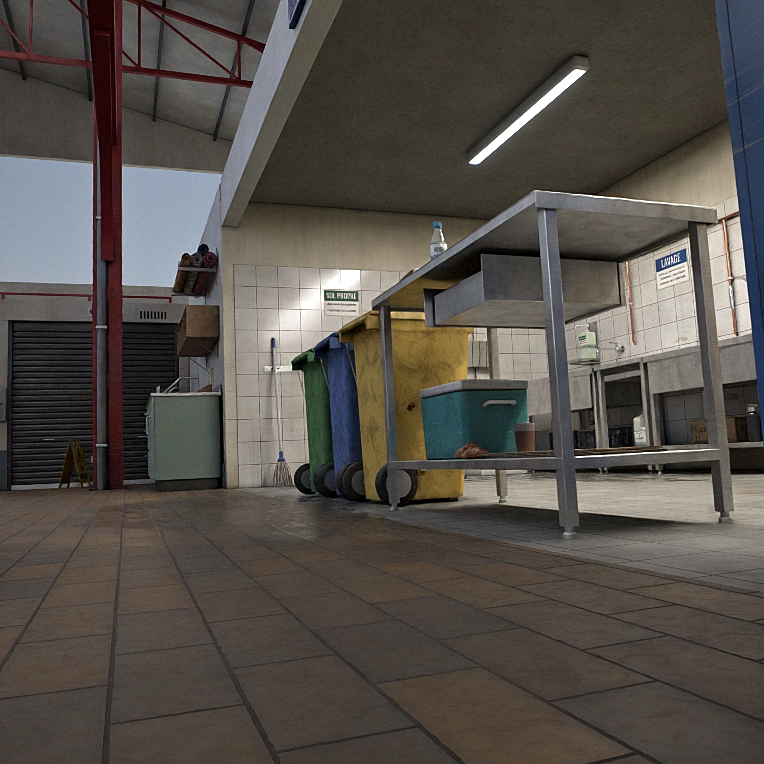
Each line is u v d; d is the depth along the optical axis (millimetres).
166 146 17590
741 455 5190
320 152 5585
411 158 5780
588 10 3897
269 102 4302
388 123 5147
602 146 5703
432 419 2823
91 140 17000
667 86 4773
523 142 5568
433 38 4106
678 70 4570
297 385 6515
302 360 4587
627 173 6297
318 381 4322
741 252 5177
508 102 4911
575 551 1544
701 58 4434
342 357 3807
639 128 5401
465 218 7317
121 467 7566
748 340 4344
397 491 2923
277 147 5458
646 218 1996
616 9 3897
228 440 6256
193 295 7722
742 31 1355
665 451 1980
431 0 3755
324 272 6730
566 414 1787
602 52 4326
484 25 4000
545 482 4722
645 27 4078
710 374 1964
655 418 5161
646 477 4725
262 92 4519
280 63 3995
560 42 4200
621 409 6464
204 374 7916
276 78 4101
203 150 17891
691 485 3632
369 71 4433
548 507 2724
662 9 3910
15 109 16499
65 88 16935
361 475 3536
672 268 5835
